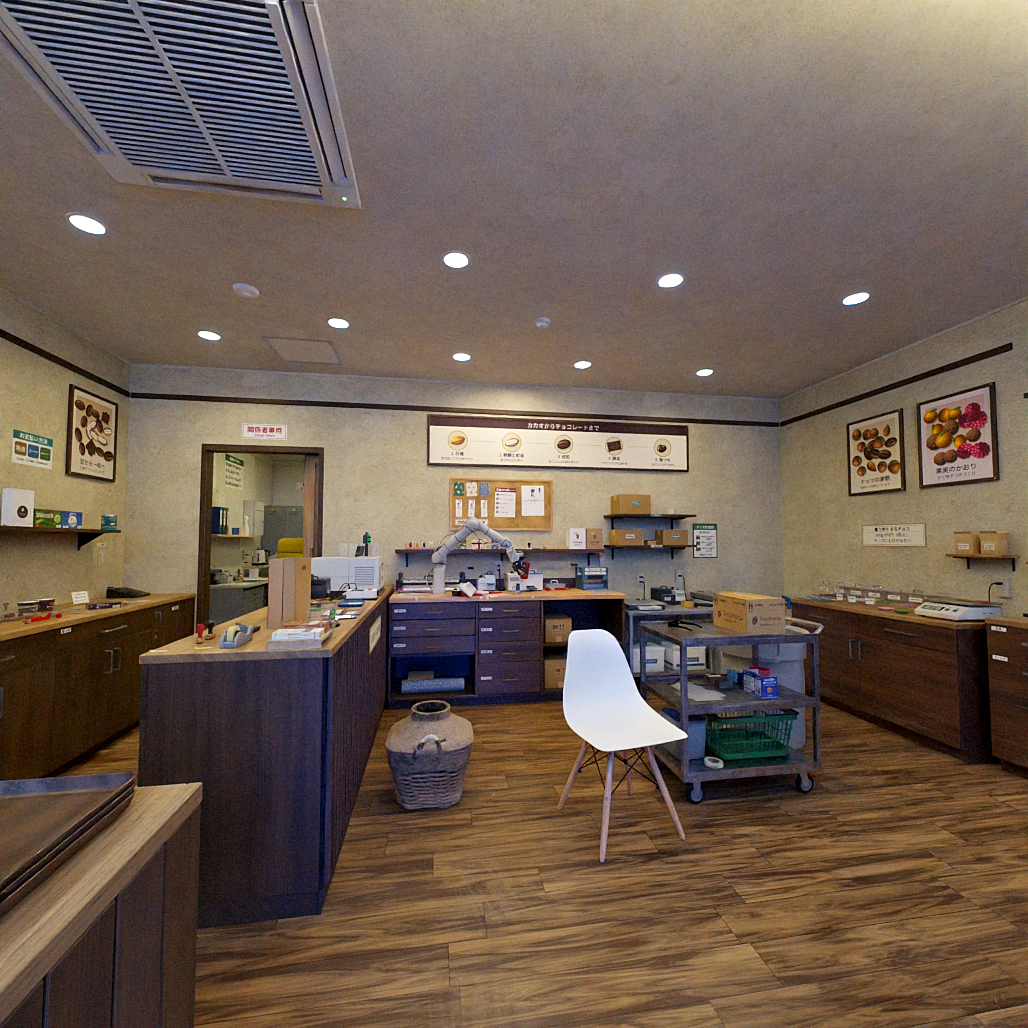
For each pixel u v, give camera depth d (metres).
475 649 3.670
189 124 1.631
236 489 6.039
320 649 1.659
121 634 3.000
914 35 1.379
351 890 1.735
